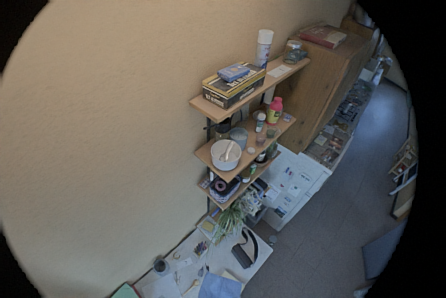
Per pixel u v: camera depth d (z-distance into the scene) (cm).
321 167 137.8
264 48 70.8
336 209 259.2
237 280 144.0
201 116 85.3
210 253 162.1
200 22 56.8
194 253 155.0
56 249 65.8
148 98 60.0
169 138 78.2
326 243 229.4
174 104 69.5
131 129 62.1
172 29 51.8
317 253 222.3
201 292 141.6
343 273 203.1
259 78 72.1
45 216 55.1
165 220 120.5
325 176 139.2
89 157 56.3
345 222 245.6
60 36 34.3
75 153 52.1
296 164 155.8
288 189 180.2
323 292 192.2
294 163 156.9
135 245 110.8
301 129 127.3
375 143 342.1
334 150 145.4
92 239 78.7
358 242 225.7
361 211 254.1
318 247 227.0
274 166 177.9
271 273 211.3
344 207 260.4
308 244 230.5
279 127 106.3
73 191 58.5
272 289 199.9
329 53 88.4
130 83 52.7
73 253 74.3
